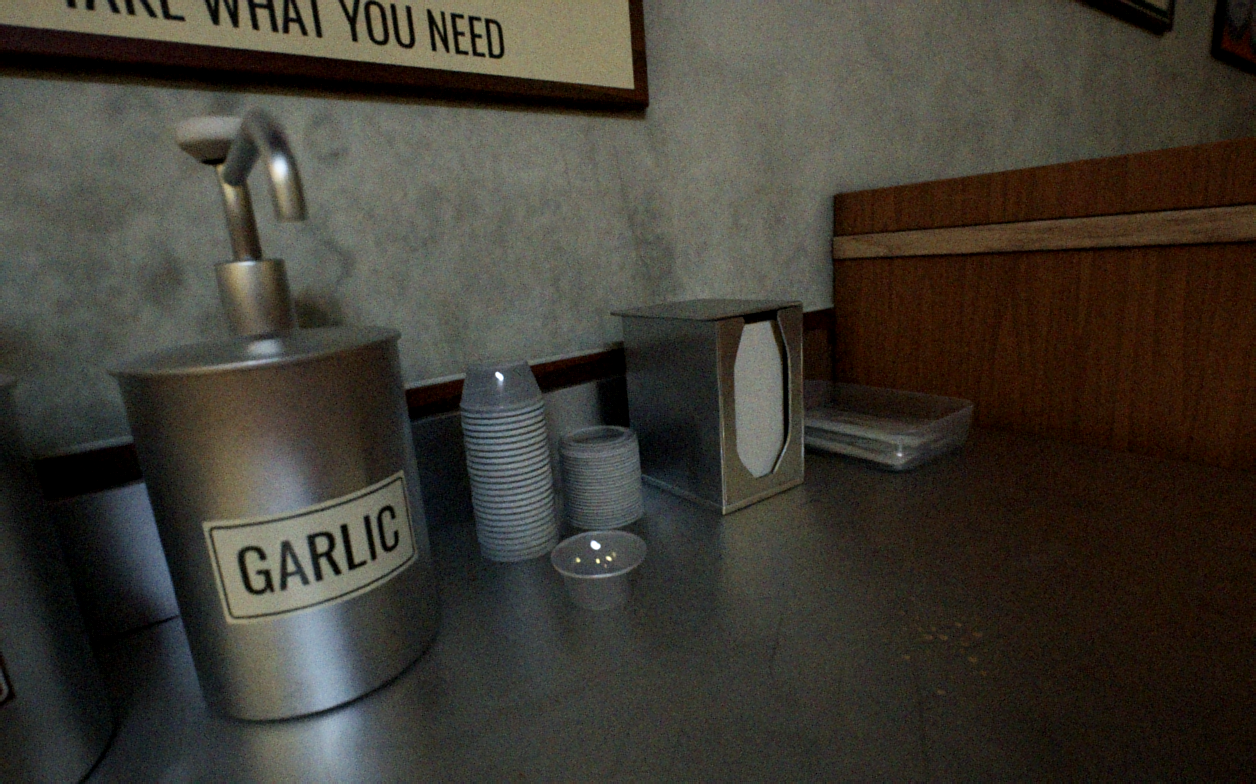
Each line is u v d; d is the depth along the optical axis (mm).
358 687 336
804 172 794
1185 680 305
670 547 482
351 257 491
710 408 517
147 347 423
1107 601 371
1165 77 1540
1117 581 391
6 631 266
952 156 1000
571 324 620
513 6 524
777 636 364
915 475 583
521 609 414
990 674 320
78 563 403
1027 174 649
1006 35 1048
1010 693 306
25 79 371
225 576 306
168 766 304
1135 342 605
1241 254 535
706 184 699
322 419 307
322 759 300
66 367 400
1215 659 317
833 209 839
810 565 439
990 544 448
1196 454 585
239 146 260
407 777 285
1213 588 375
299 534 308
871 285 814
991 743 277
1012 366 698
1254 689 296
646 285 669
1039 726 284
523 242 576
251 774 294
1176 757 263
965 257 715
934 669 326
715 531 503
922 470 593
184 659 389
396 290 515
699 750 287
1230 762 258
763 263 773
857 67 827
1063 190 627
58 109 381
